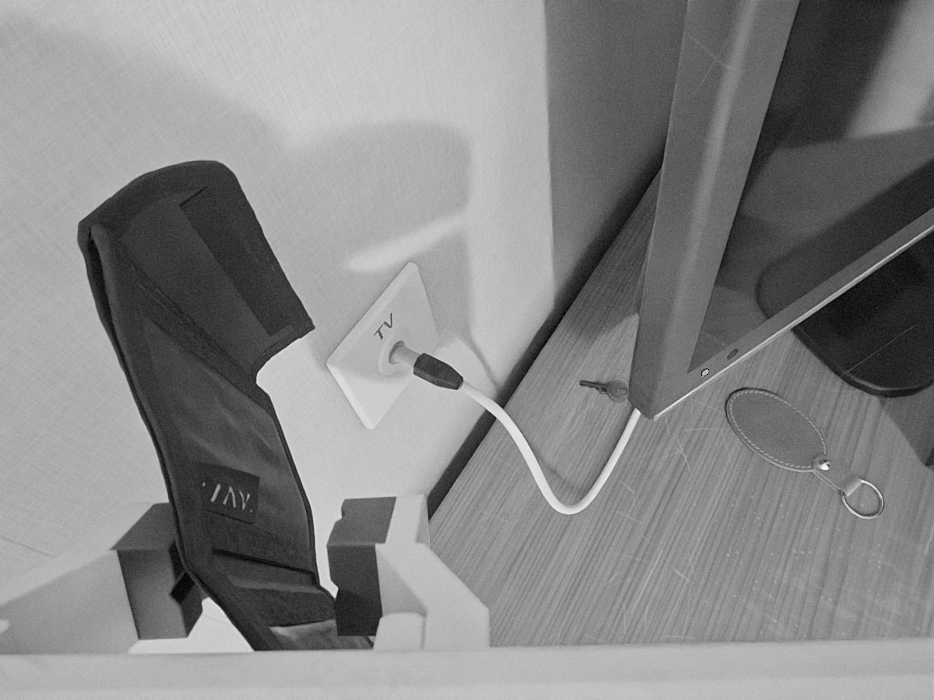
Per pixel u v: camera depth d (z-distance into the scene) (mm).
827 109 259
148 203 130
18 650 80
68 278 191
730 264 315
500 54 351
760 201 284
